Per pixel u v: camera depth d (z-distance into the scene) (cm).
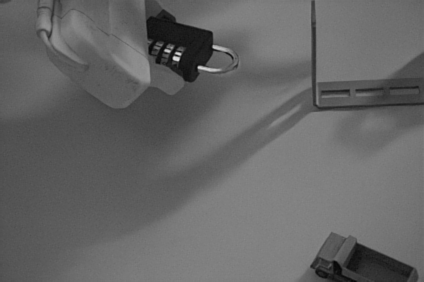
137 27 65.0
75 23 58.6
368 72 75.5
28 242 67.2
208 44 70.4
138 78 60.3
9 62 81.1
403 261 62.6
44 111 76.4
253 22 81.4
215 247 65.1
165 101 75.7
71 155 72.7
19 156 73.2
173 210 67.8
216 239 65.6
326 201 66.8
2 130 75.4
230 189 68.6
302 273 62.8
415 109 72.1
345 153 69.8
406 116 71.7
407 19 79.4
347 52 77.4
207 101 75.2
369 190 67.1
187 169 70.4
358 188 67.3
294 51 78.2
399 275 60.2
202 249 65.1
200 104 75.1
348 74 75.6
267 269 63.3
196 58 68.5
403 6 80.6
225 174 69.6
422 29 78.3
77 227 67.7
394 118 71.7
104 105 76.2
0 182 71.5
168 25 71.3
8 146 74.1
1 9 86.4
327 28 79.7
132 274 64.3
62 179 71.1
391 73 75.1
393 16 79.8
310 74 76.1
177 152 71.7
